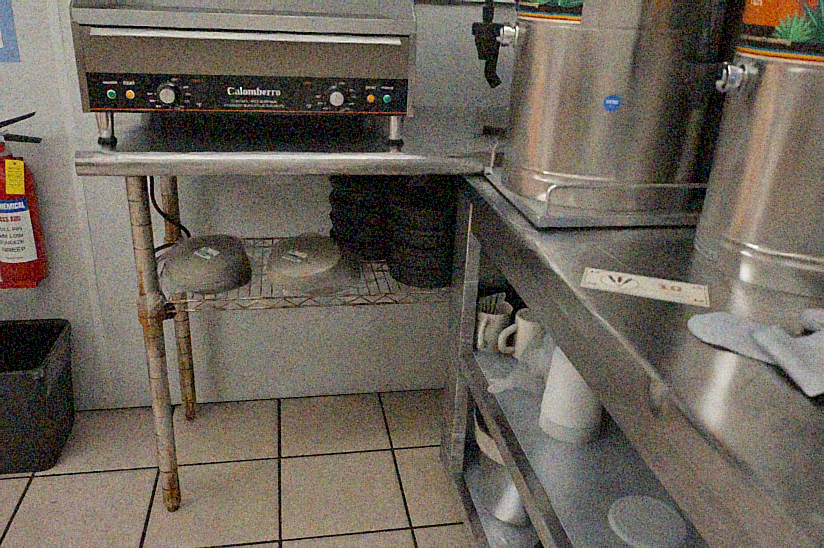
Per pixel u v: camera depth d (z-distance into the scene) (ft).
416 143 4.700
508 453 3.894
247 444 6.403
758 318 2.721
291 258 4.981
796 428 2.033
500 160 4.533
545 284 3.192
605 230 3.638
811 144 2.765
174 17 4.089
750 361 2.396
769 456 1.903
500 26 3.743
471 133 5.100
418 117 5.607
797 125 2.776
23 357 6.355
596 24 3.400
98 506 5.583
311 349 6.963
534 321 4.722
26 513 5.478
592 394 3.884
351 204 5.584
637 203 3.716
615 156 3.613
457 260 4.863
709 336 2.534
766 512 1.748
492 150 4.442
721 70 2.903
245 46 4.221
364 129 5.061
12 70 5.533
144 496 5.712
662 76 3.475
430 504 5.774
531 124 3.745
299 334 6.876
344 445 6.455
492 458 4.626
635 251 3.363
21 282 5.762
